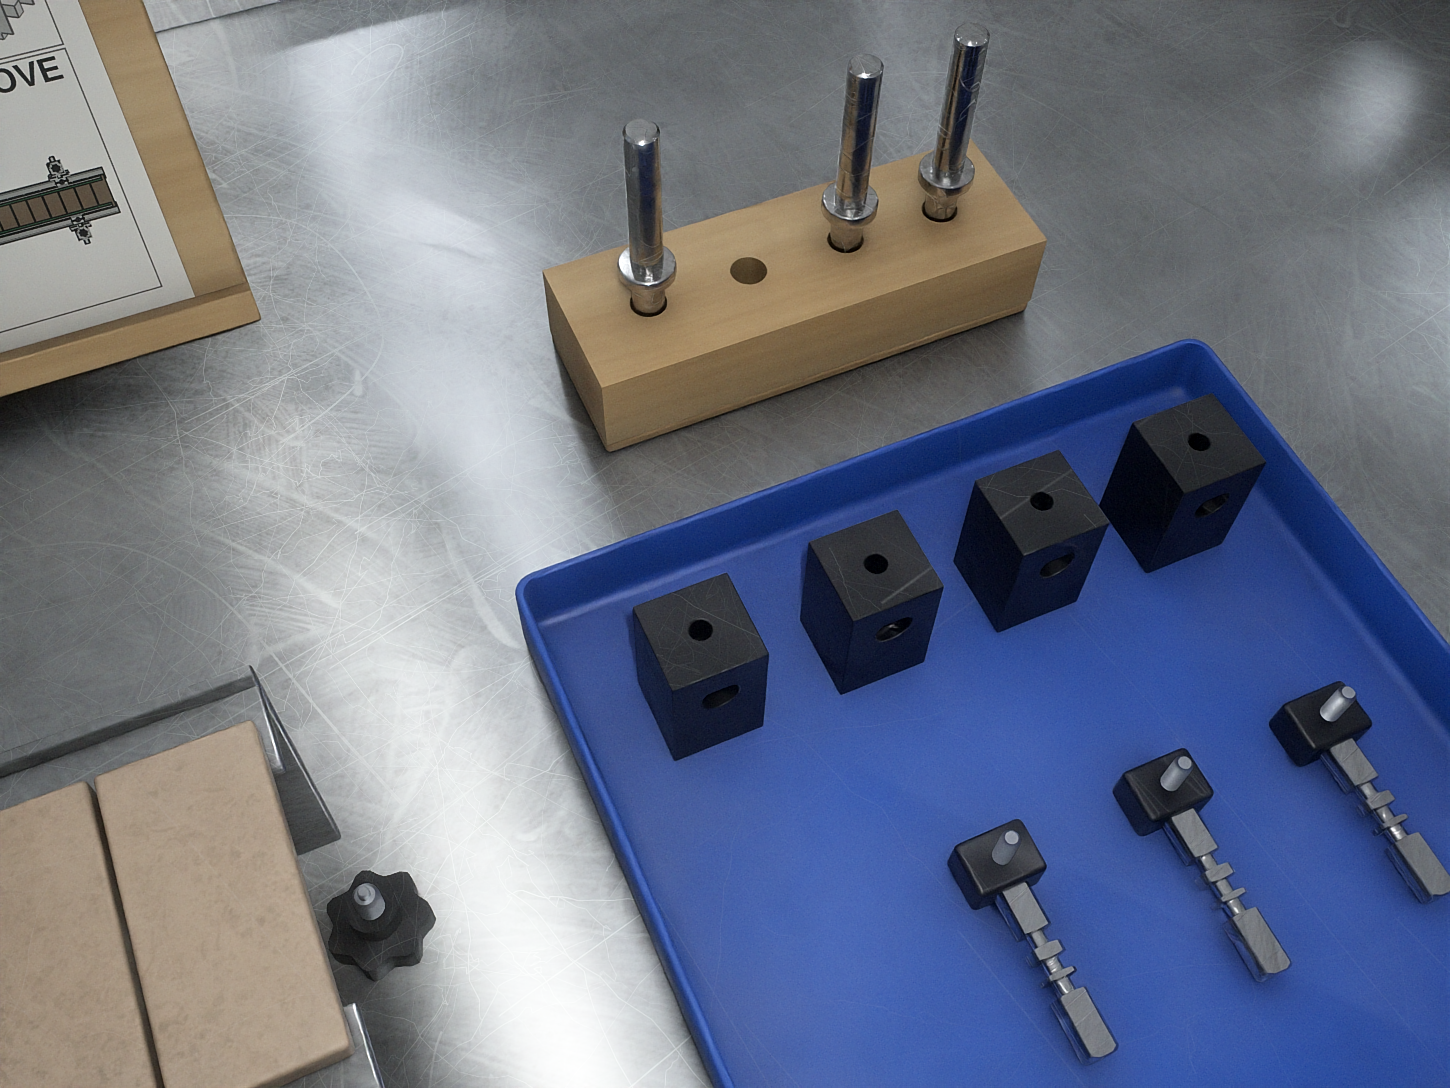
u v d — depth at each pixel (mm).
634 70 670
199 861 333
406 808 478
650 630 453
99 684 500
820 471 516
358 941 441
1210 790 465
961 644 511
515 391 570
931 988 448
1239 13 698
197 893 329
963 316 581
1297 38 689
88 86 524
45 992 317
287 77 662
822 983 448
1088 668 507
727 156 641
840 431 563
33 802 339
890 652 487
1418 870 458
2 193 527
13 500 539
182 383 569
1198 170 642
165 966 320
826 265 554
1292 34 690
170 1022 314
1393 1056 440
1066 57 679
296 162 634
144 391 567
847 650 473
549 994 447
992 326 592
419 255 607
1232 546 535
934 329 579
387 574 525
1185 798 464
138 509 538
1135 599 522
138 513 537
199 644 509
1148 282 606
